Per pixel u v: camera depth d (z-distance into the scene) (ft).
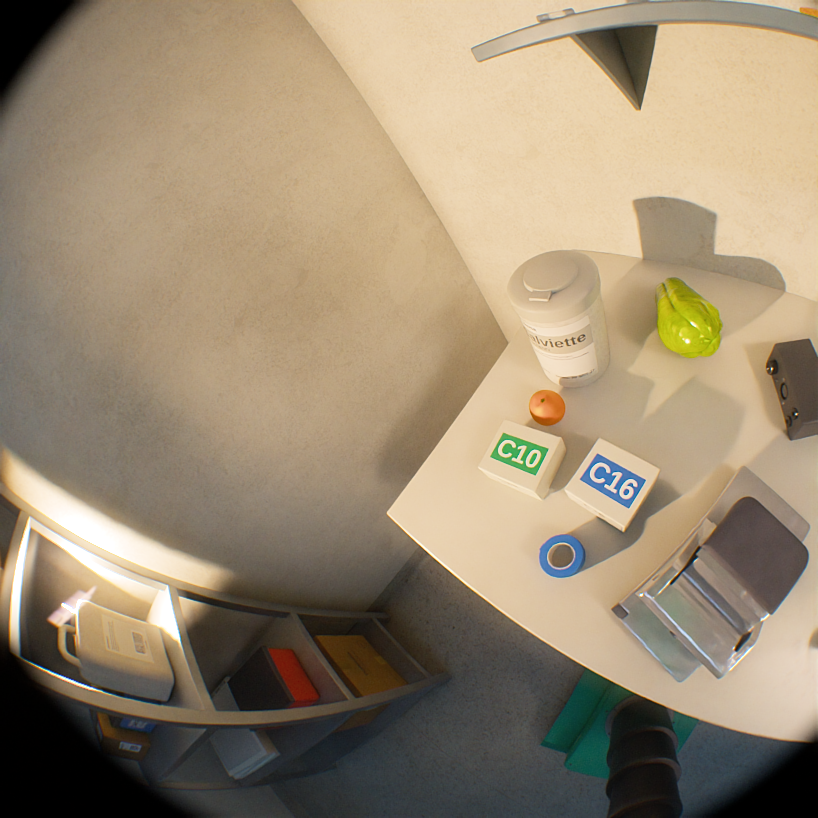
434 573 3.916
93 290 1.070
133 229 1.170
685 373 1.249
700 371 1.212
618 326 1.581
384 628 3.282
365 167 2.132
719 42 0.478
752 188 0.909
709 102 0.752
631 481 1.000
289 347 2.171
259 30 1.111
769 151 0.702
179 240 1.418
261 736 1.342
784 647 0.360
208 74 1.071
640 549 0.946
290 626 2.324
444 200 2.508
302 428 2.405
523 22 0.917
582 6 0.701
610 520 0.986
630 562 0.936
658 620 0.697
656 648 0.633
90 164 0.777
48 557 0.741
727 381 1.111
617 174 1.421
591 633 0.831
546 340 1.275
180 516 1.747
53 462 0.927
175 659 1.009
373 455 2.997
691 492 0.964
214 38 0.938
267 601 2.448
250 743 1.221
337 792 1.538
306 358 2.289
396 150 2.247
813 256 0.840
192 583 1.833
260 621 2.411
